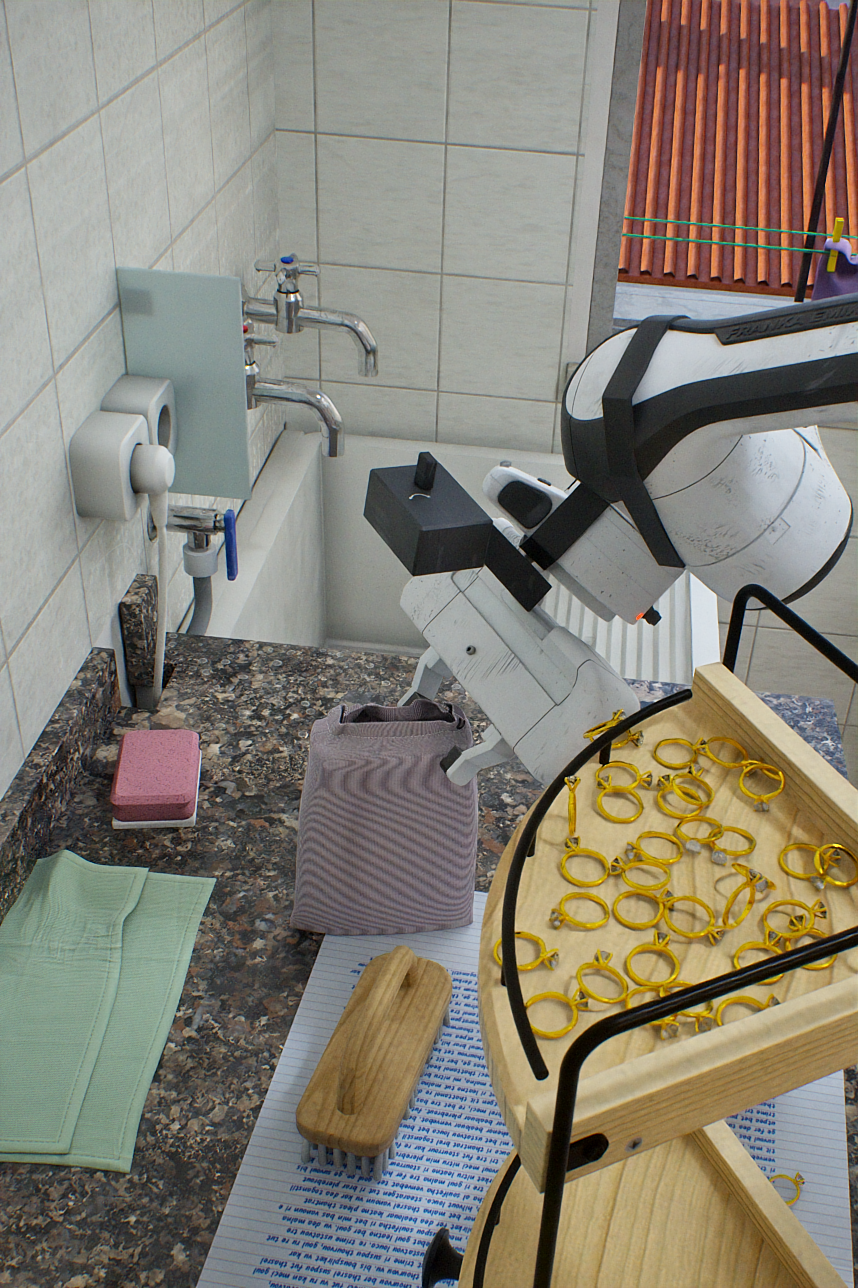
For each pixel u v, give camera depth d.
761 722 0.620
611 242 1.674
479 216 1.638
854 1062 0.506
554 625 0.882
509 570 0.832
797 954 0.439
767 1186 0.724
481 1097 0.890
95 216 1.072
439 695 1.240
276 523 1.595
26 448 0.986
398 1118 0.826
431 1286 0.741
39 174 0.960
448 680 1.259
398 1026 0.878
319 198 1.644
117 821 1.071
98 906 1.004
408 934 1.001
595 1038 0.411
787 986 0.519
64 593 1.088
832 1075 0.919
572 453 0.739
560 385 1.749
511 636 0.883
